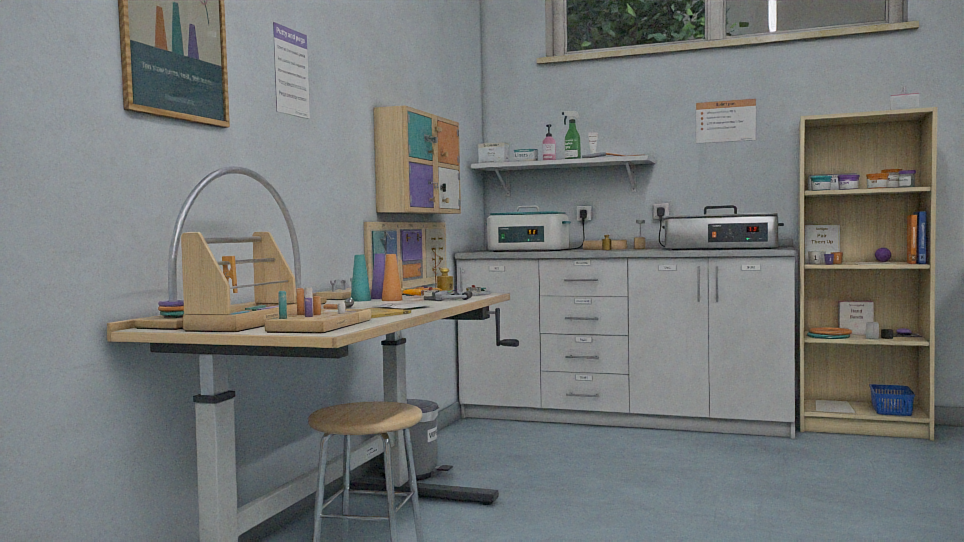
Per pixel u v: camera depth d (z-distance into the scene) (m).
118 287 2.175
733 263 3.938
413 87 3.922
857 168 4.188
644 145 4.548
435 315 2.433
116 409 2.170
